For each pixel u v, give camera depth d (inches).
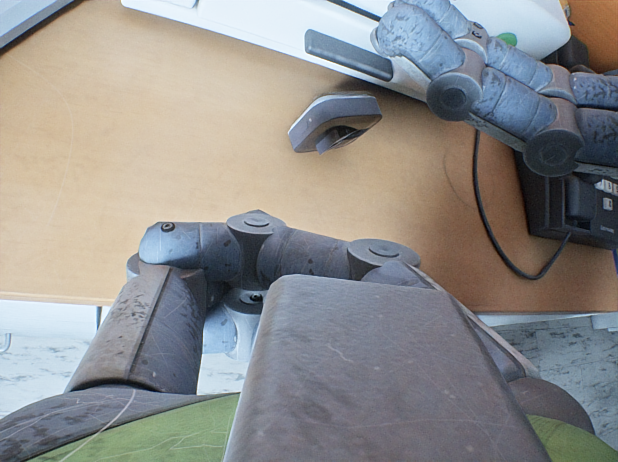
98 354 2.49
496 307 13.24
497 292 13.47
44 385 34.32
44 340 35.35
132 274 3.60
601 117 4.08
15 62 8.03
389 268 3.33
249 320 4.19
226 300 4.37
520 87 4.25
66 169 8.06
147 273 3.56
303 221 10.51
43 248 7.47
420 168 13.22
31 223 7.47
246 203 9.87
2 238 7.15
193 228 3.87
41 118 8.05
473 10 9.67
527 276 14.19
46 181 7.80
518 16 9.79
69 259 7.66
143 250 3.76
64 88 8.44
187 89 9.92
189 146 9.55
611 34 29.64
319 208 10.86
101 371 2.31
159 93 9.53
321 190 11.05
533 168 4.59
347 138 11.05
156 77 9.60
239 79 10.75
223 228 3.96
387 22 4.12
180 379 2.57
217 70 10.49
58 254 7.58
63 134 8.20
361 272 3.50
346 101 9.54
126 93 9.12
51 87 8.30
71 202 7.95
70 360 35.99
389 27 4.11
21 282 7.13
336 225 10.97
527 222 15.48
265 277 3.88
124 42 9.42
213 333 4.14
